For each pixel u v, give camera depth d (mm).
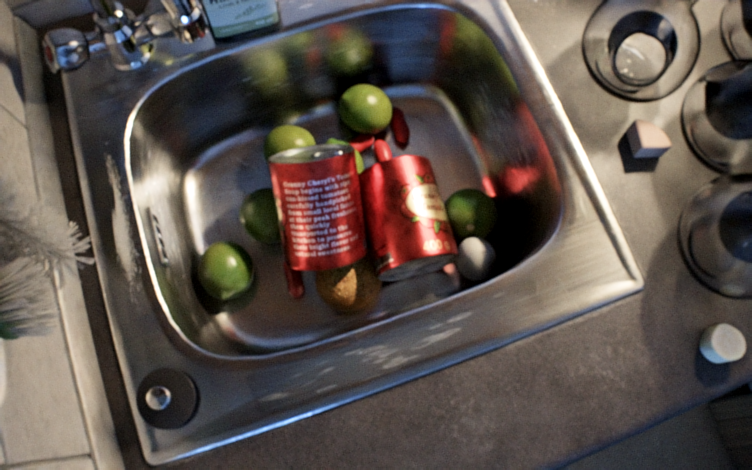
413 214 607
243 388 491
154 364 495
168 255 585
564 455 481
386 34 641
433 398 493
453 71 686
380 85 726
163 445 475
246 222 642
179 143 663
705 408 1342
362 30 624
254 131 715
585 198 545
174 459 472
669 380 499
